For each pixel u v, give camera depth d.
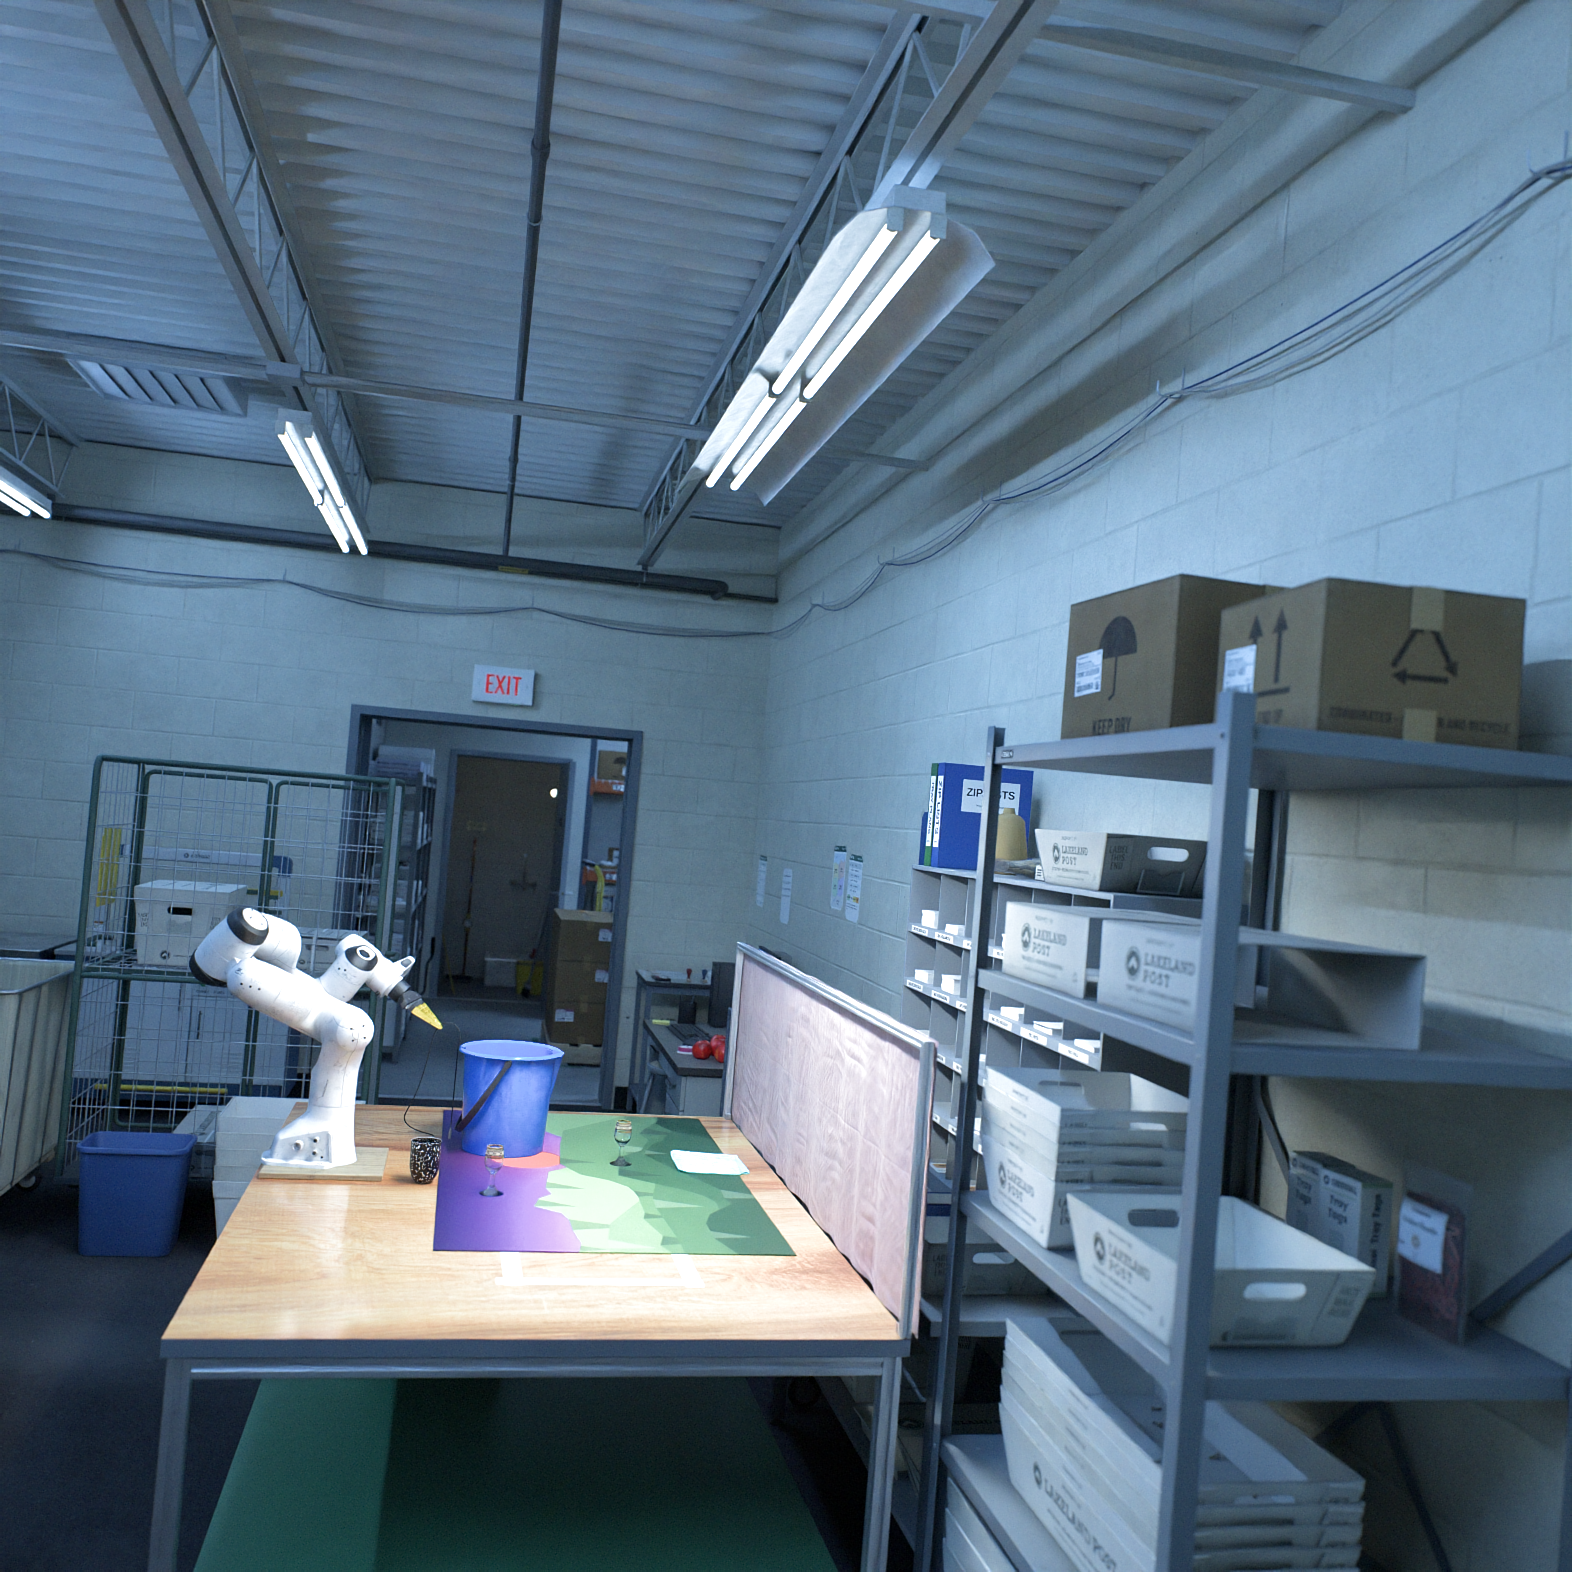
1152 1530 1.994
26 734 7.491
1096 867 2.951
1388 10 2.724
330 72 3.497
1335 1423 2.490
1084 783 3.799
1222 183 3.324
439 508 7.942
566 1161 3.761
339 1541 2.767
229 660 7.704
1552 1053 2.086
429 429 6.801
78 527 7.553
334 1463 3.085
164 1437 2.377
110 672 7.579
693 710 8.229
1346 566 2.702
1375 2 2.769
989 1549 2.437
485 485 7.899
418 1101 7.890
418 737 11.977
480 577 7.985
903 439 5.866
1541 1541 2.028
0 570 7.472
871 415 5.991
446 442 6.970
